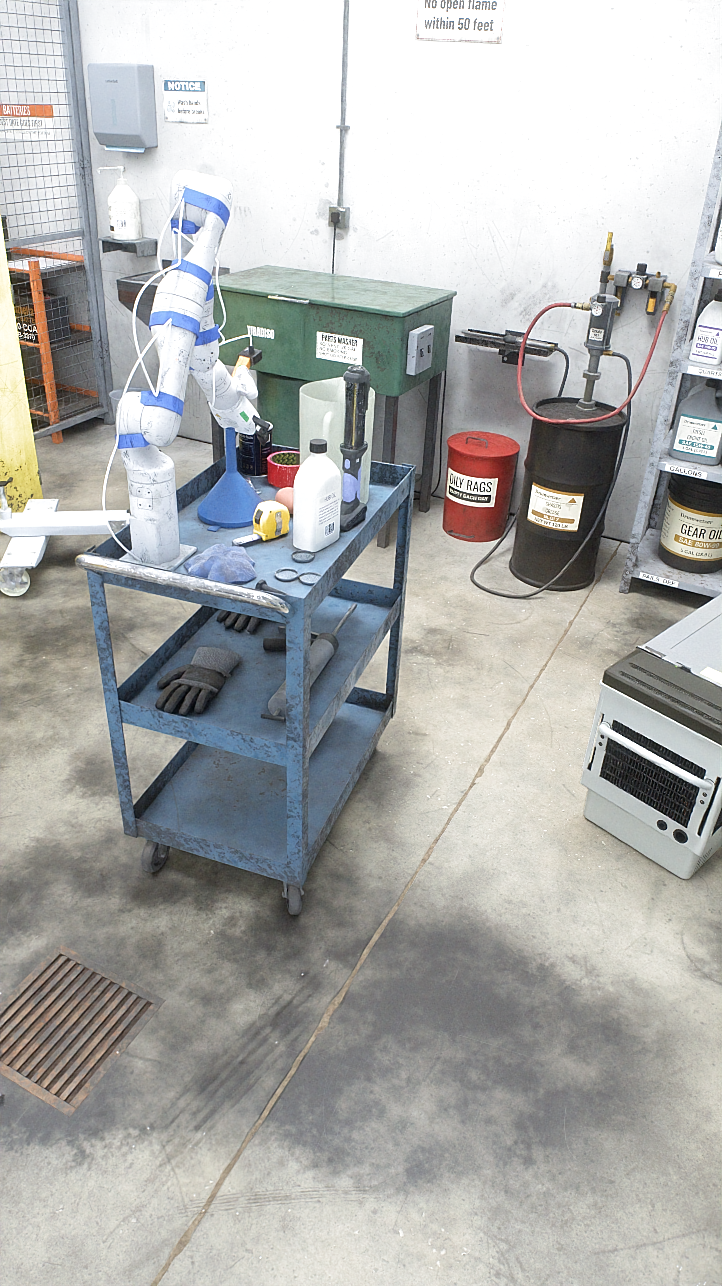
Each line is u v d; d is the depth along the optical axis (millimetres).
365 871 2198
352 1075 1736
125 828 2077
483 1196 1547
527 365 3727
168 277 1587
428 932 2046
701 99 2989
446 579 3529
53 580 3378
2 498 3303
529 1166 1596
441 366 3670
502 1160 1604
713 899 2166
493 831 2338
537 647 3127
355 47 3427
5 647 2972
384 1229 1493
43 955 1938
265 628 2243
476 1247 1474
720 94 2956
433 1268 1443
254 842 2082
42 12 3961
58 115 4184
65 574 3423
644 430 3629
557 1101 1706
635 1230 1505
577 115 3190
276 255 4017
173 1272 1418
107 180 4234
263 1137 1621
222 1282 1410
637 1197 1553
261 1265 1435
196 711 1918
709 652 2222
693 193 3139
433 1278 1430
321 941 2011
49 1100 1657
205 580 1532
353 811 2379
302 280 3620
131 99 3832
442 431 4055
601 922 2092
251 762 2326
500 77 3246
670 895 2172
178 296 1581
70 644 3006
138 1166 1563
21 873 2136
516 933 2054
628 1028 1850
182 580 1536
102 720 2661
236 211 4003
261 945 1993
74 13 3853
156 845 2116
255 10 3531
